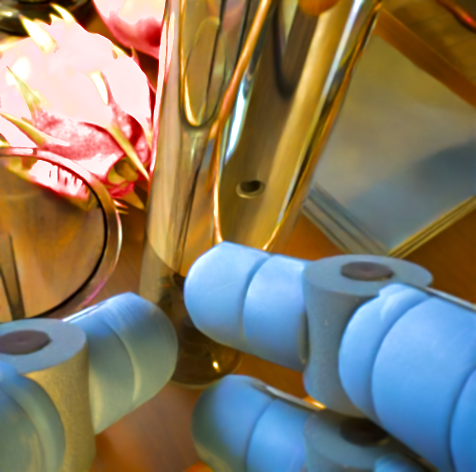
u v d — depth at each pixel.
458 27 1.849
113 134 0.311
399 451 0.086
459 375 0.063
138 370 0.101
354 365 0.075
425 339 0.069
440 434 0.064
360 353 0.075
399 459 0.083
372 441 0.087
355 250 0.355
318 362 0.084
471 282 0.355
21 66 0.333
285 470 0.091
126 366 0.099
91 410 0.095
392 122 0.392
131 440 0.290
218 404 0.102
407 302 0.075
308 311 0.085
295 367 0.089
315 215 0.372
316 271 0.087
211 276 0.097
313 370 0.085
